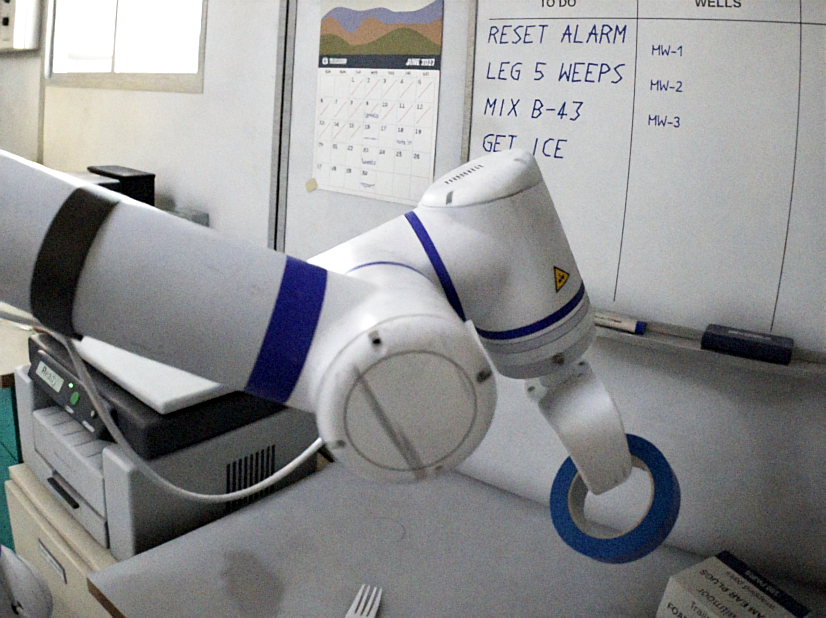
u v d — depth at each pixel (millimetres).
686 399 800
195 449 884
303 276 367
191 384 911
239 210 1437
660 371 830
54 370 975
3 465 1182
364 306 361
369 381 321
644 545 448
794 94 696
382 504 952
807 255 683
